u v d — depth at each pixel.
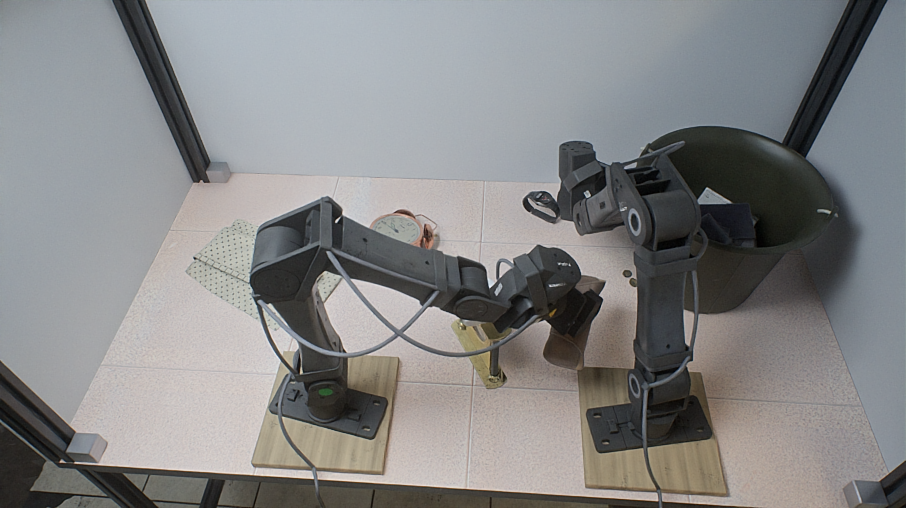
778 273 1.246
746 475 0.981
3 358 0.913
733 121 1.274
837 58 1.112
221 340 1.171
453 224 1.356
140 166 1.244
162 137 1.321
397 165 1.429
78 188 1.062
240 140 1.407
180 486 1.792
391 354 1.142
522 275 0.834
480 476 0.990
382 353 1.144
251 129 1.381
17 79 0.918
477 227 1.348
